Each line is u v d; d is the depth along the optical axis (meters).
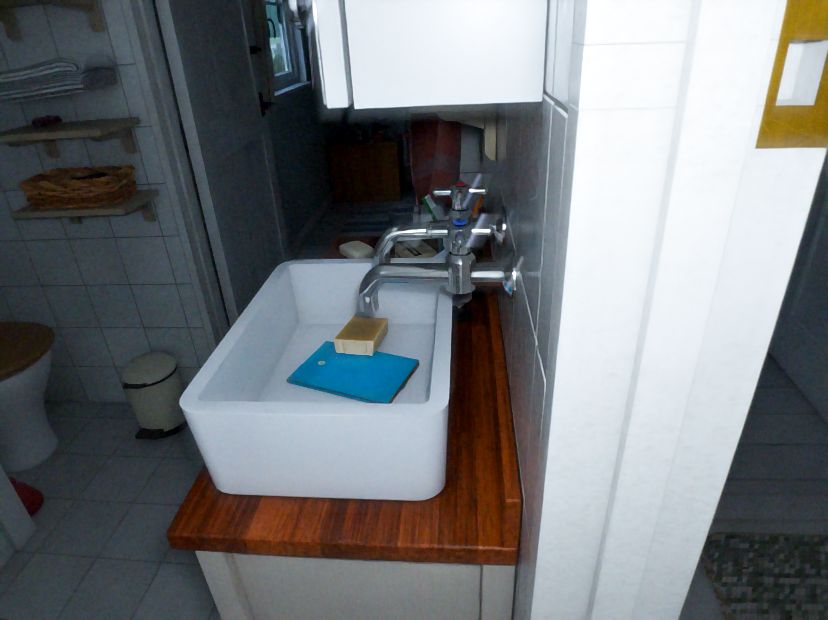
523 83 0.355
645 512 0.356
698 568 1.349
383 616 0.643
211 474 0.602
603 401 0.330
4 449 1.736
